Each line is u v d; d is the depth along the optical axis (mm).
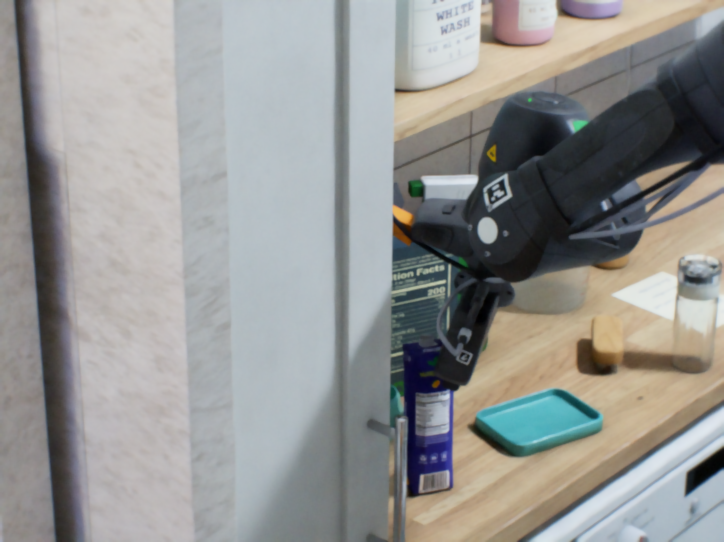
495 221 1674
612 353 2196
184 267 1091
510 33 2236
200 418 1141
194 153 1069
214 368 1138
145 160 1082
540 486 1984
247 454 1657
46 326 1218
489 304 1829
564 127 1751
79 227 1144
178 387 1131
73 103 1109
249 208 1563
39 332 1224
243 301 1592
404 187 2555
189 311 1105
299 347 1669
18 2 1112
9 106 1122
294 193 1602
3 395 1187
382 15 1610
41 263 1199
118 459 1197
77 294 1168
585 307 2375
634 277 2457
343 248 1674
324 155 1618
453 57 2105
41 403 1215
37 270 1203
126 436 1183
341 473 1775
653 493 2127
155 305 1120
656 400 2156
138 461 1184
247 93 1520
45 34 1105
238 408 1628
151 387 1149
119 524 1220
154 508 1189
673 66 1586
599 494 2065
